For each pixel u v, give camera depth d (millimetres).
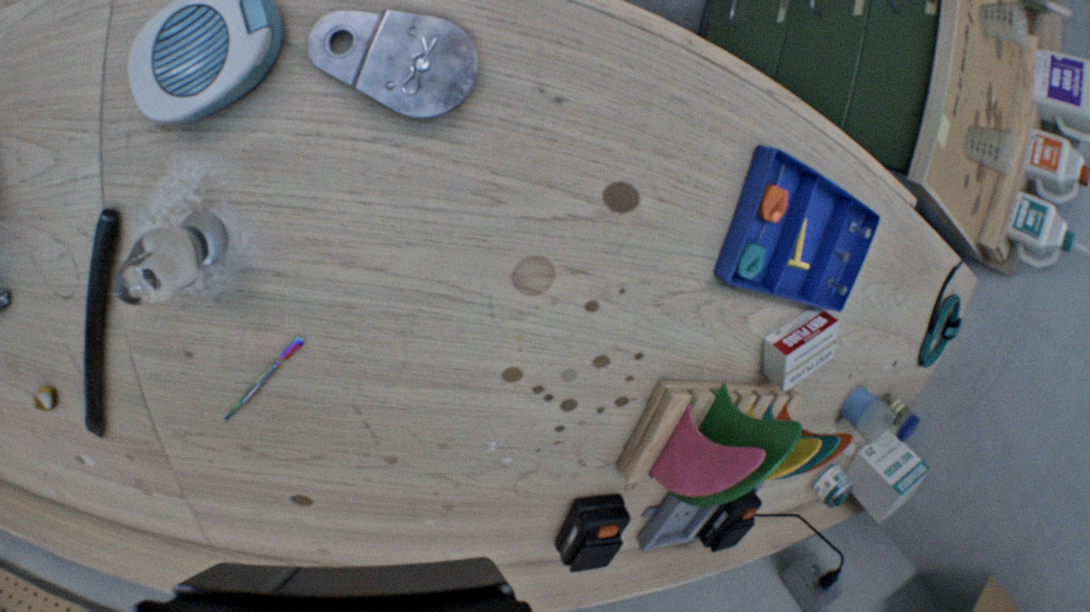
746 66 275
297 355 323
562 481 480
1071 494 249
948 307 535
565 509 515
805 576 567
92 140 185
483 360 366
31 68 126
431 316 333
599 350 389
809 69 595
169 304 270
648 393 435
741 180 329
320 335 319
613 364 402
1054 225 314
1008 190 405
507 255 321
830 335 405
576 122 279
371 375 349
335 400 353
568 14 236
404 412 376
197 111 185
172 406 315
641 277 358
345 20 200
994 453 487
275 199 258
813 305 396
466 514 477
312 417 357
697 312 393
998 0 224
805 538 696
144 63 154
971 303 602
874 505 683
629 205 321
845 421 631
